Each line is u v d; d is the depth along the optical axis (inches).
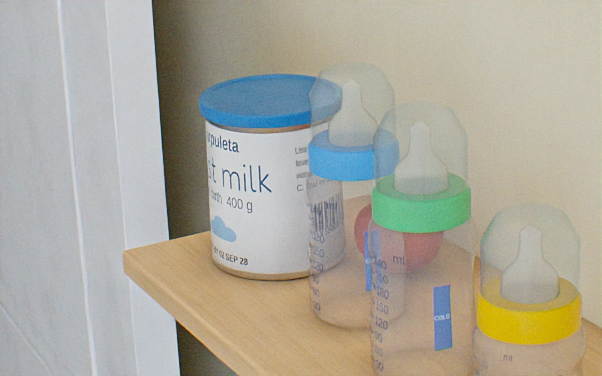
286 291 44.04
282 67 55.29
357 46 50.09
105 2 50.07
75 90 55.52
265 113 43.63
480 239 45.44
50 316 64.12
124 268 47.52
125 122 51.39
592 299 40.82
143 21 50.75
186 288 44.57
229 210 44.66
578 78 39.74
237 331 41.71
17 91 62.61
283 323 42.04
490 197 44.56
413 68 47.18
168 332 54.06
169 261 46.51
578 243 40.99
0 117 66.08
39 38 58.21
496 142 43.78
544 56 40.94
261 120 43.22
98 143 53.34
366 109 50.30
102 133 52.72
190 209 65.61
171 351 54.30
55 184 59.63
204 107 44.34
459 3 44.22
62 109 56.92
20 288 68.26
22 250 66.59
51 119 58.55
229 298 43.78
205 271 45.67
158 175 52.38
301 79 46.58
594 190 39.95
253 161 43.80
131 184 52.04
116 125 51.29
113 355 56.30
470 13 43.80
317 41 52.52
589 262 40.68
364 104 50.36
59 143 58.09
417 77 47.07
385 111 49.21
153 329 53.78
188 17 62.12
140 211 52.43
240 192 44.24
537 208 42.48
